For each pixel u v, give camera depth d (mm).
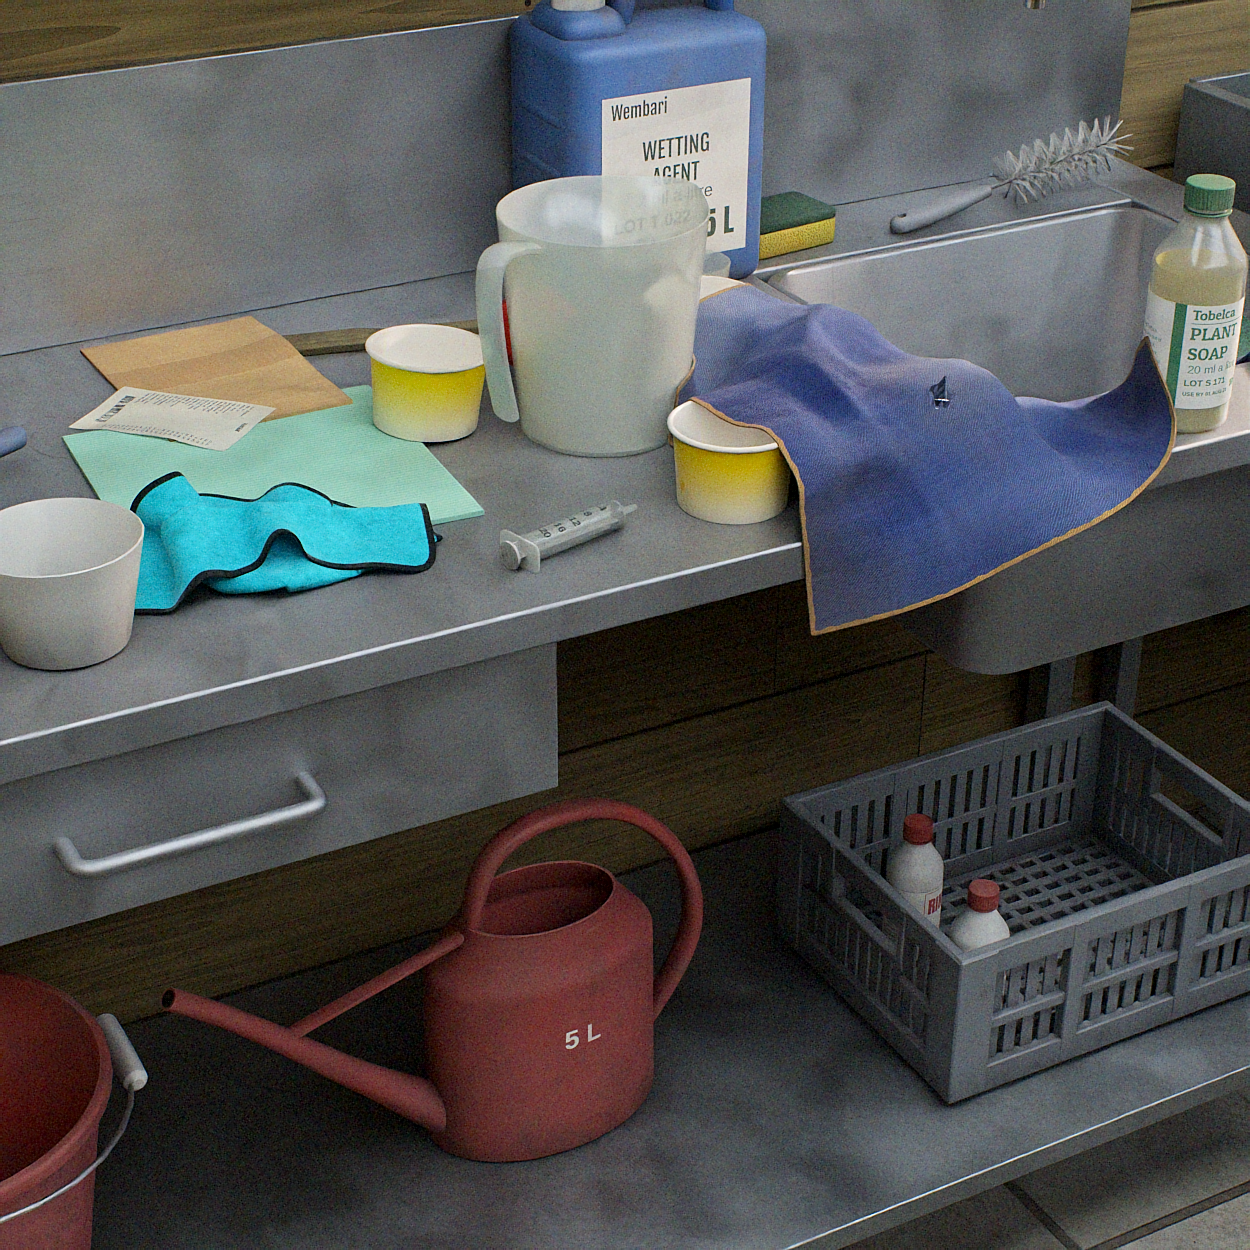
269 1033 1954
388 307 2018
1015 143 2326
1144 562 1960
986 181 2320
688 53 1945
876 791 2358
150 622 1532
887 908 2182
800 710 2544
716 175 2010
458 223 2067
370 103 1978
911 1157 2114
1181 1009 2271
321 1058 1995
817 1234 2029
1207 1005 2289
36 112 1846
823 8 2152
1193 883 2195
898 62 2217
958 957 2091
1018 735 2423
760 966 2357
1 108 1832
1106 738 2477
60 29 1845
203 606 1551
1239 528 1999
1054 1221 2308
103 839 1481
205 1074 2209
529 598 1563
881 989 2244
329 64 1946
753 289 1881
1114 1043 2255
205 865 1527
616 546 1630
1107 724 2470
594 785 2450
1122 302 2298
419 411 1755
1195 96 2362
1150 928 2208
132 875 1503
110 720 1432
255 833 1485
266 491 1679
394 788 1574
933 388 1716
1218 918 2252
